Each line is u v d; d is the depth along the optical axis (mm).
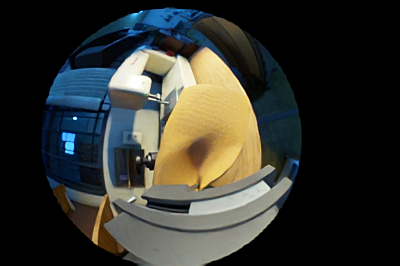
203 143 79
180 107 88
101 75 269
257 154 89
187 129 81
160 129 520
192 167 89
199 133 78
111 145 353
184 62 257
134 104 200
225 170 58
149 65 267
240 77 511
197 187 69
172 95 251
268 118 317
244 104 59
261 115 391
